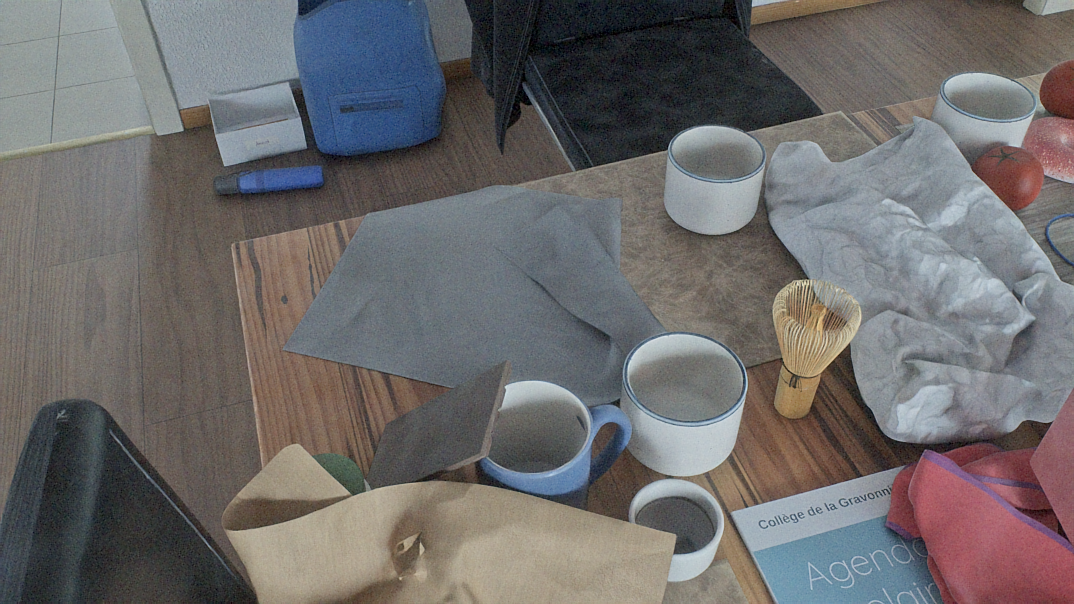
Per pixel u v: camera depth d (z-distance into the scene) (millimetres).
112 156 2319
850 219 828
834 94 2456
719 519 622
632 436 698
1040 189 896
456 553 573
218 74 2337
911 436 699
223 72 2337
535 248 894
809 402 738
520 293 852
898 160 954
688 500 651
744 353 798
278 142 2287
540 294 851
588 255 870
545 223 916
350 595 595
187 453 1676
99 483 481
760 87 1619
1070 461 597
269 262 892
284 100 2406
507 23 1673
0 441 1703
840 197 880
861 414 751
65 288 1986
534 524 596
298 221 2129
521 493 607
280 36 2320
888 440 733
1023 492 672
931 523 640
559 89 1637
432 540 581
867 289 774
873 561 653
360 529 597
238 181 2170
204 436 1703
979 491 644
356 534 595
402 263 886
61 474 468
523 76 1789
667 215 928
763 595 643
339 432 748
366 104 2157
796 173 906
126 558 486
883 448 727
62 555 445
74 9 2862
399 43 2110
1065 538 660
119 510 491
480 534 582
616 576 596
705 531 651
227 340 1871
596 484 709
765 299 843
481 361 797
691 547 661
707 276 865
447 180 2226
